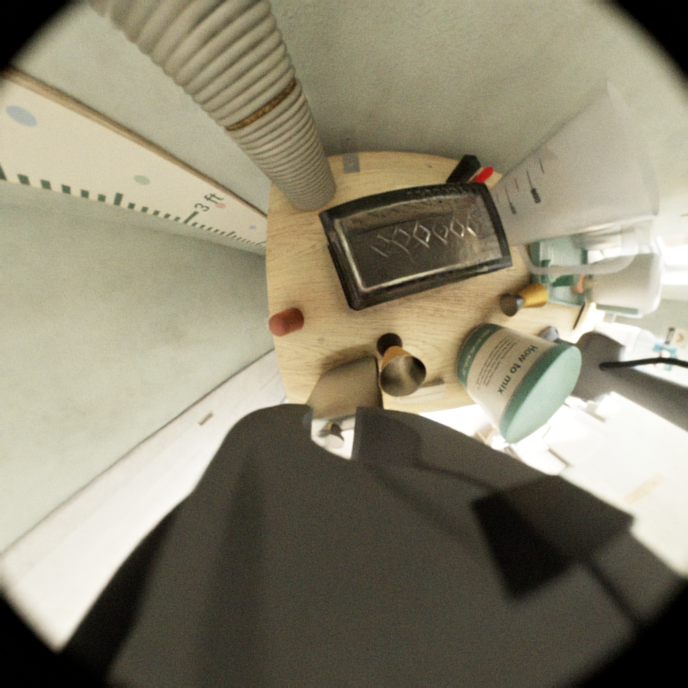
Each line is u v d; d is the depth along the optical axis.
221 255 0.392
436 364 0.192
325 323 0.202
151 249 0.148
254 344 0.632
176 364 0.248
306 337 0.212
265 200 0.230
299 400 0.249
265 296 0.713
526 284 0.125
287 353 0.225
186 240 0.239
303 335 0.212
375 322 0.191
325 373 0.212
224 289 0.436
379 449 0.055
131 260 0.108
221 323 0.434
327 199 0.146
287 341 0.219
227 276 0.442
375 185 0.137
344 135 0.089
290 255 0.183
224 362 0.442
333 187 0.134
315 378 0.229
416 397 0.195
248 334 0.591
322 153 0.079
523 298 0.113
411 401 0.198
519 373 0.073
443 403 0.208
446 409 0.210
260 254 0.621
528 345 0.076
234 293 0.492
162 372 0.202
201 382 0.328
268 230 0.176
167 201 0.096
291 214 0.165
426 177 0.118
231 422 0.461
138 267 0.128
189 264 0.272
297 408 0.067
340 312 0.195
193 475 0.208
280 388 0.924
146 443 0.107
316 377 0.228
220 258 0.391
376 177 0.132
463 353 0.167
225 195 0.159
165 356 0.216
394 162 0.118
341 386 0.151
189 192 0.108
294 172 0.084
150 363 0.172
